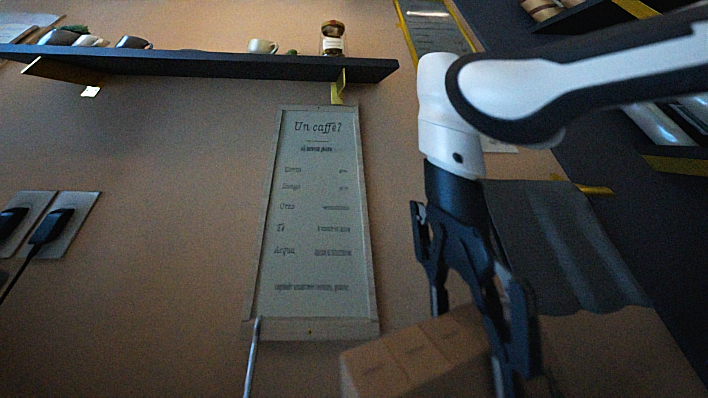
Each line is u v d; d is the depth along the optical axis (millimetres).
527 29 683
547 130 155
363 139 444
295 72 450
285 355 263
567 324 292
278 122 443
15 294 284
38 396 237
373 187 387
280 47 603
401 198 378
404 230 349
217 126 446
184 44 592
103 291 290
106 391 241
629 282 270
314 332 267
